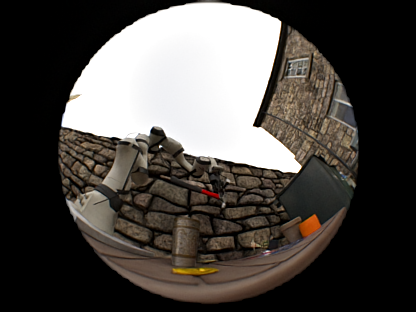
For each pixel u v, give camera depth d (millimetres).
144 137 548
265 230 597
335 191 241
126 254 82
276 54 2639
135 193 640
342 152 895
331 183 284
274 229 617
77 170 463
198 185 889
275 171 1469
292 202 542
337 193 223
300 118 2309
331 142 1233
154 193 723
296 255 55
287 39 1782
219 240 513
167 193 755
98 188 185
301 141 2266
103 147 901
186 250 172
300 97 2203
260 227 646
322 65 898
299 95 2220
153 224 496
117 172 270
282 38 1910
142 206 579
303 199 459
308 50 1109
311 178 443
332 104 1104
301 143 2261
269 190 1039
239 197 905
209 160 719
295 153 2462
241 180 1114
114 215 190
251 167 1368
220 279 51
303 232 182
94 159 682
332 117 1186
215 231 594
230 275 62
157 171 901
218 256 430
